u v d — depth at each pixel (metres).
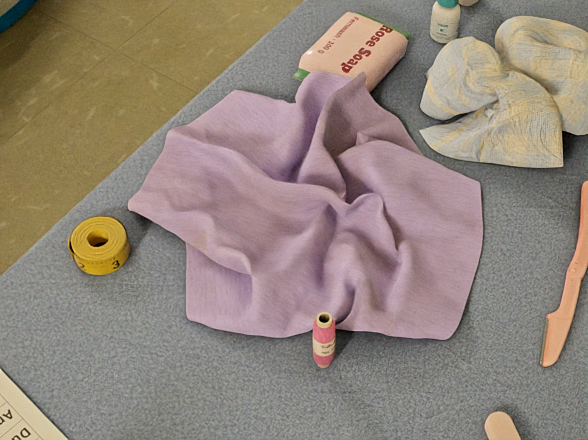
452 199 0.686
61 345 0.624
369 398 0.596
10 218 1.709
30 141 1.825
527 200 0.690
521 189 0.697
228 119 0.743
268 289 0.615
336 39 0.757
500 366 0.607
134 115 1.859
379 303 0.621
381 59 0.747
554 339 0.614
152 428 0.586
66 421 0.590
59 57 1.972
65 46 1.993
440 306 0.624
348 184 0.699
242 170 0.684
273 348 0.620
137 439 0.581
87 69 1.946
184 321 0.634
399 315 0.610
